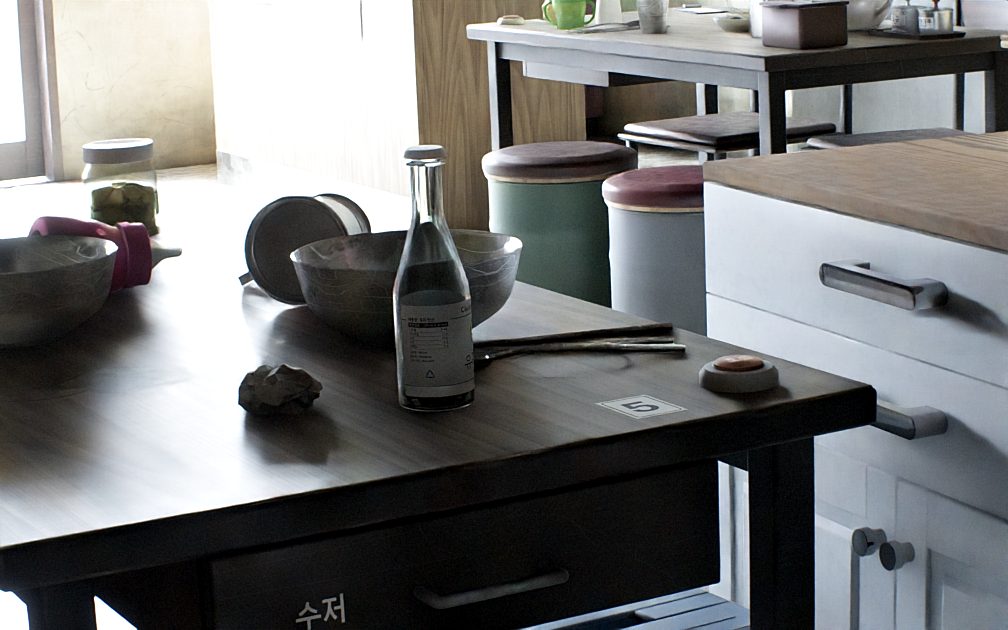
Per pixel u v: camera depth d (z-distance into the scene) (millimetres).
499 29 5255
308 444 1645
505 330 2002
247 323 2077
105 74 8288
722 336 2520
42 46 8181
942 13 4603
